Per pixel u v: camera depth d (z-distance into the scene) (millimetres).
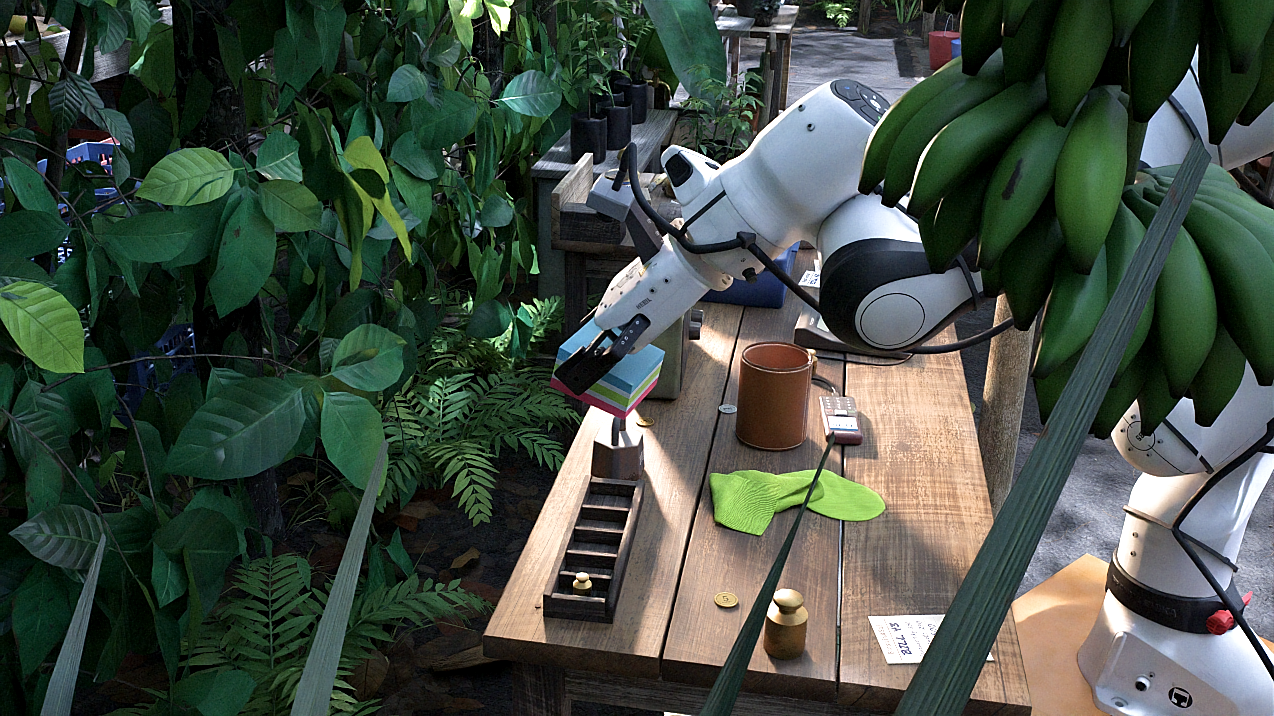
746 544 1250
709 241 960
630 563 1212
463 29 2301
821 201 929
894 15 10158
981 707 1036
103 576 1408
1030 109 557
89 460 1574
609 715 2138
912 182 601
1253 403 1059
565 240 2658
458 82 2796
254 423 1597
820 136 903
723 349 1721
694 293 986
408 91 2284
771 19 4616
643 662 1078
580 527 1227
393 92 2271
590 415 1515
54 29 3813
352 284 1979
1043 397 589
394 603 2221
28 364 2031
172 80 2314
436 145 2596
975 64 588
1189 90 862
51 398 1494
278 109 2108
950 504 1337
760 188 935
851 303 890
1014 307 582
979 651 293
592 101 3679
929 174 558
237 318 2350
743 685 1070
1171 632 1198
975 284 888
